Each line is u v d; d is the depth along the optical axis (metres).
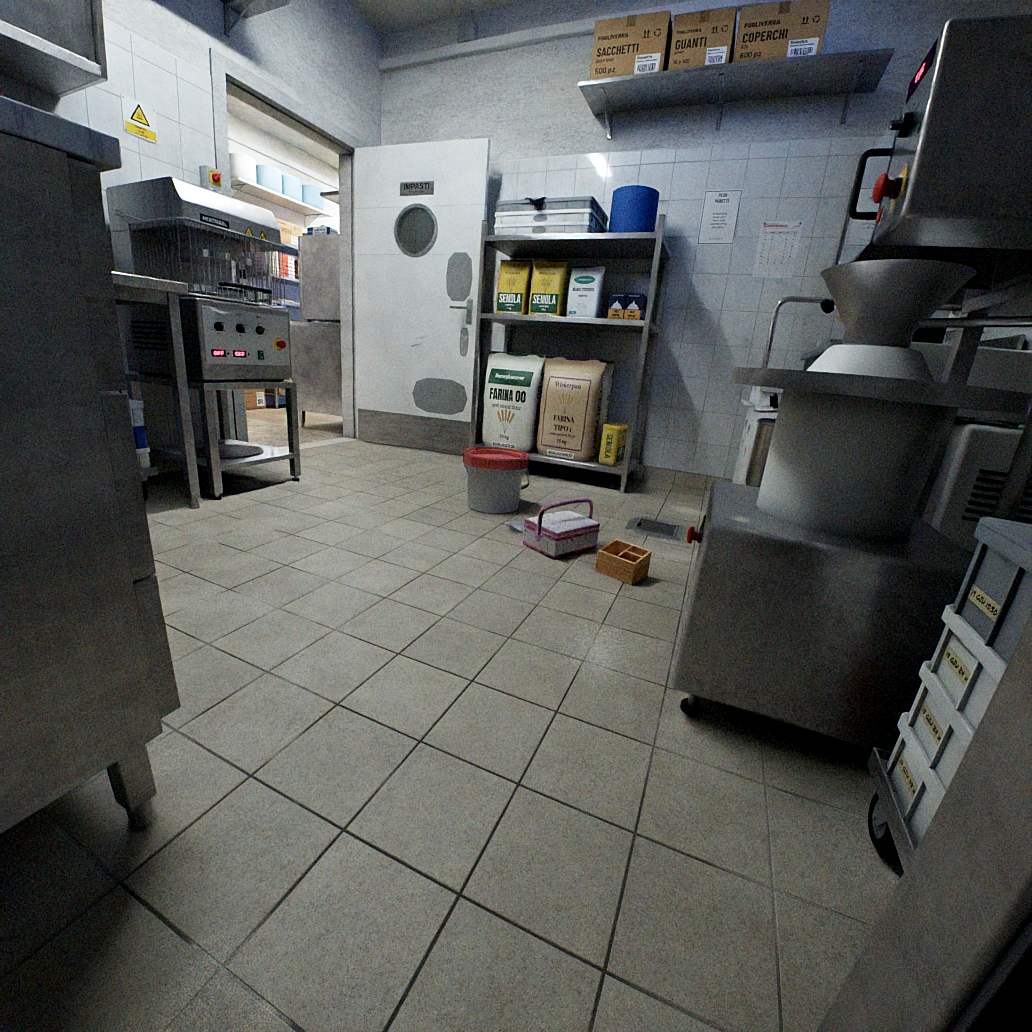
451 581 1.518
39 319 0.447
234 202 1.964
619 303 2.712
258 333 2.104
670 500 2.736
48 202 0.433
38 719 0.507
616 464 2.859
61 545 0.501
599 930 0.590
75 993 0.471
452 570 1.597
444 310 3.227
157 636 0.622
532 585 1.537
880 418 0.784
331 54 2.837
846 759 0.903
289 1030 0.468
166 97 2.090
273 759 0.802
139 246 1.943
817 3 2.043
